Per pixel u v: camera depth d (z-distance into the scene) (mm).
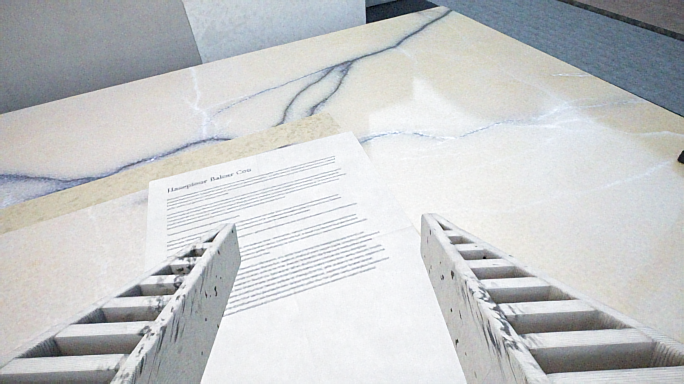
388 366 235
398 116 436
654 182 331
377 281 280
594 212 312
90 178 397
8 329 275
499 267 79
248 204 349
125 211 356
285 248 309
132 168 404
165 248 319
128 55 588
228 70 558
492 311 64
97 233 338
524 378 50
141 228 339
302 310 268
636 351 56
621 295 258
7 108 564
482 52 537
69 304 287
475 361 69
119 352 64
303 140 416
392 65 529
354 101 467
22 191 390
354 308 266
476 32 588
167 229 334
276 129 436
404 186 352
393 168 371
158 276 81
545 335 58
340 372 235
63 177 402
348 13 694
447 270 85
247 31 640
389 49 568
